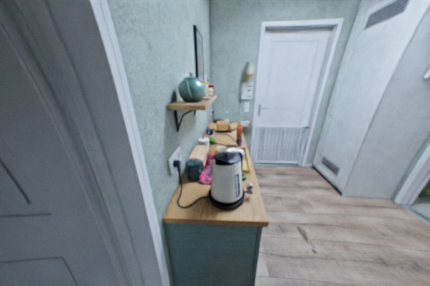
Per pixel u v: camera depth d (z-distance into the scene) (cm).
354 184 195.1
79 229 50.6
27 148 39.8
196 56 113.9
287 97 239.4
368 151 177.6
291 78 229.0
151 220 52.1
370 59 169.3
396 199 195.1
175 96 74.5
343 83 203.8
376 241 148.4
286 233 151.8
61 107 38.1
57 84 36.5
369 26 173.0
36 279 60.4
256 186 80.2
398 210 185.2
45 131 37.9
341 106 205.6
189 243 66.7
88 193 46.0
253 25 197.9
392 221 170.4
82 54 32.5
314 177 243.5
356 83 184.2
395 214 179.4
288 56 218.4
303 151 268.2
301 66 222.7
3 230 50.7
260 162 276.7
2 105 35.9
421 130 167.0
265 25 197.1
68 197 45.6
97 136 39.0
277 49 215.6
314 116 238.7
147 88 48.7
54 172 42.3
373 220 170.1
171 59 68.6
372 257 135.3
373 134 169.9
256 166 274.0
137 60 43.4
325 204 189.3
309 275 120.3
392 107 158.9
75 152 41.9
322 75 220.5
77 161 42.5
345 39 201.3
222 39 204.6
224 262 70.8
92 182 46.6
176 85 75.6
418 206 193.0
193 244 66.9
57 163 41.2
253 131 251.2
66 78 33.7
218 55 211.7
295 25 196.6
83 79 34.3
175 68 73.8
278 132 261.5
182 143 87.5
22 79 33.6
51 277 60.2
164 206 63.8
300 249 137.8
